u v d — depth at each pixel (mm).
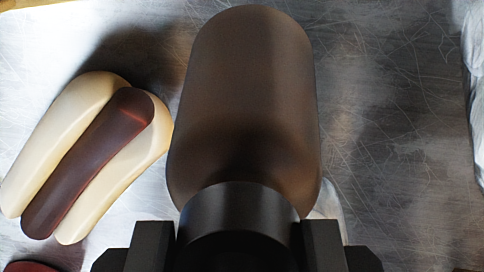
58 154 398
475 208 445
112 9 364
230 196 130
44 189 420
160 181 462
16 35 385
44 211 426
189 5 357
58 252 541
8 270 550
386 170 428
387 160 422
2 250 550
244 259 124
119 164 394
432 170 424
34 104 423
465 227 460
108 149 379
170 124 376
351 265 125
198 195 134
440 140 405
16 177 413
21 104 425
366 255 128
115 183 402
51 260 551
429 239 473
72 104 356
